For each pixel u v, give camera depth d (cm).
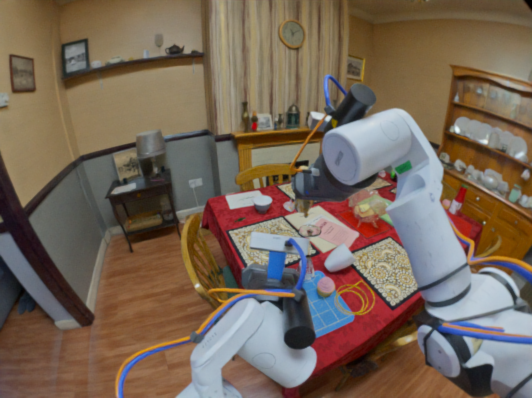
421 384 81.8
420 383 82.5
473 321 13.7
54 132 115.3
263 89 173.0
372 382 91.2
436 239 18.2
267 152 205.0
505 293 13.1
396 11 160.8
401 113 21.3
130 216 202.0
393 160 22.0
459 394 66.6
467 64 125.8
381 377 92.7
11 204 64.5
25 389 58.4
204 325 24.1
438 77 163.2
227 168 197.6
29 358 78.6
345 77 196.6
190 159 215.0
